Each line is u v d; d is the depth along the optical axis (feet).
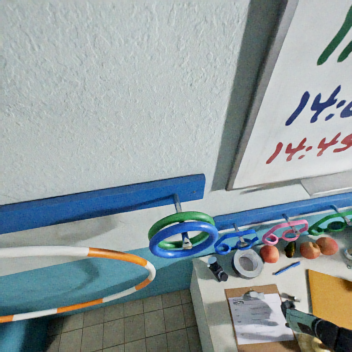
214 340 2.477
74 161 1.152
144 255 2.637
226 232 2.532
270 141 1.251
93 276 2.940
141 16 0.698
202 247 1.499
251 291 2.779
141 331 4.811
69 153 1.101
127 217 1.769
